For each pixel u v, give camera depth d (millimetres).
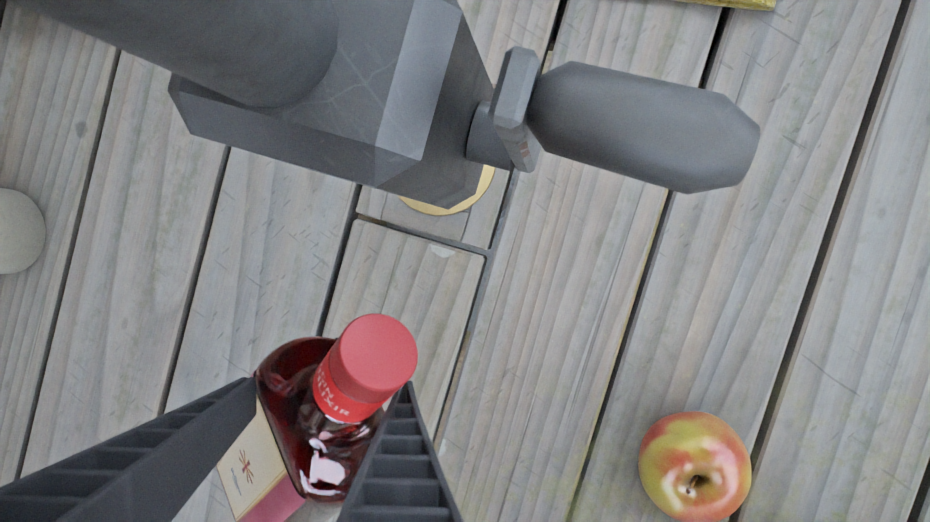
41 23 449
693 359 395
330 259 425
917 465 379
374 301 422
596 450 406
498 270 409
